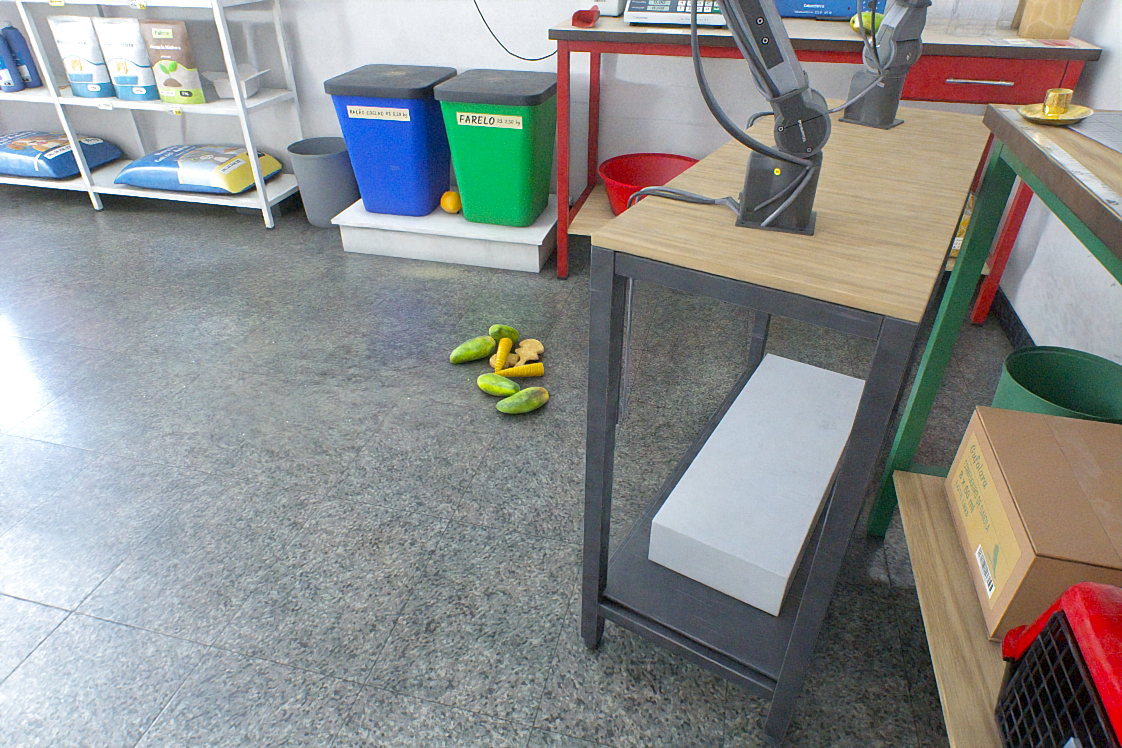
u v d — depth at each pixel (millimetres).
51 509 1602
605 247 856
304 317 2361
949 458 1753
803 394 1552
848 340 2235
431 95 2547
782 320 2345
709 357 2150
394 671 1261
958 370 2090
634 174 2732
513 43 2746
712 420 1661
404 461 1743
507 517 1582
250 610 1371
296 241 2904
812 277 753
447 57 2839
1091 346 1767
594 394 983
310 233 2976
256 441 1808
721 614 1186
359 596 1399
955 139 1209
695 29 727
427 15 2770
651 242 832
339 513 1592
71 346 2203
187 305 2432
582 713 1195
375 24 2839
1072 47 1838
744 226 870
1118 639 751
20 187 3471
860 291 725
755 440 1417
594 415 1003
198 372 2079
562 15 2647
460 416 1898
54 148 3193
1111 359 1671
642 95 2731
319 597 1397
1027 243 2225
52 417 1894
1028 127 959
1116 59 1841
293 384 2026
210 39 3050
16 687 1235
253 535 1536
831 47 1965
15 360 2134
